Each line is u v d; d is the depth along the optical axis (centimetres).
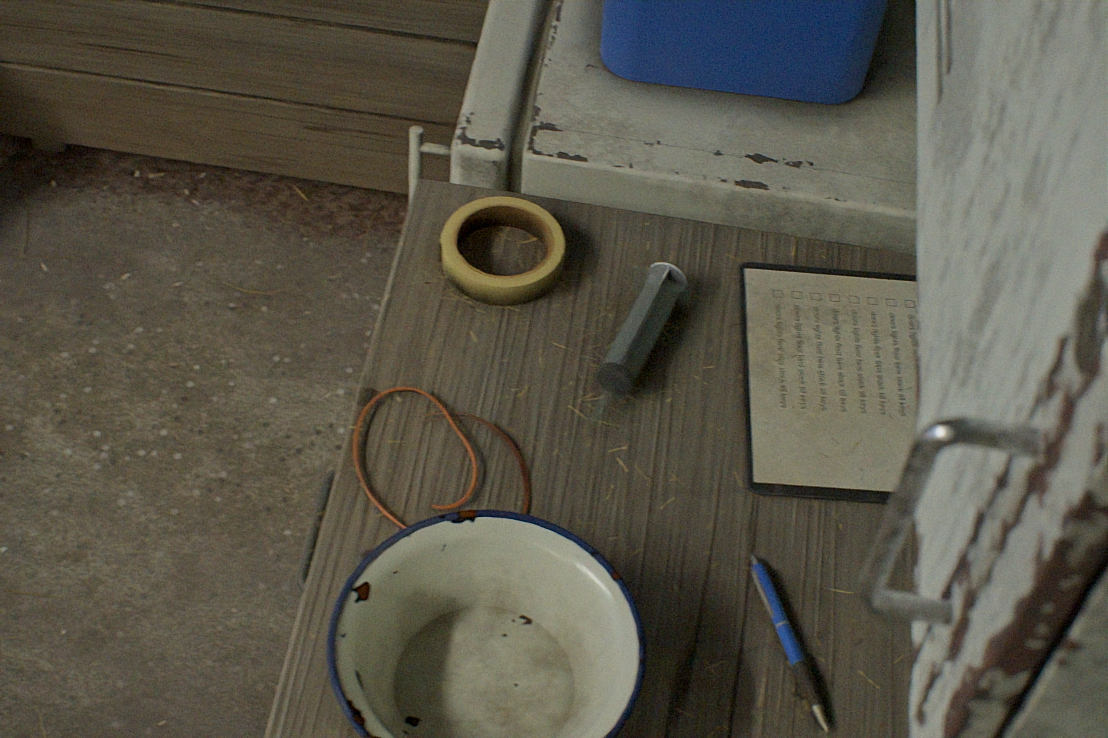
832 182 146.0
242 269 248.5
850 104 152.5
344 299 246.1
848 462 125.6
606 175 146.3
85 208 254.2
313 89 240.1
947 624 63.0
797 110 151.5
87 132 253.5
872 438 127.1
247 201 256.9
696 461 125.3
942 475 69.3
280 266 249.3
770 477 124.3
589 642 112.4
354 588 110.0
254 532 220.4
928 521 70.7
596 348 131.5
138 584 214.4
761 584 118.0
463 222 135.9
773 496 123.8
